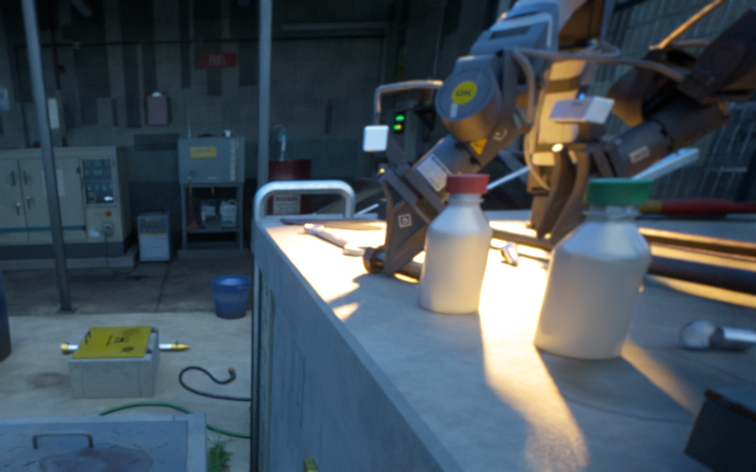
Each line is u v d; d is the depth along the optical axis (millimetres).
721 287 541
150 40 5550
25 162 5157
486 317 517
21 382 2808
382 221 1192
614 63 645
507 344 446
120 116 5833
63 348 3144
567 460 281
